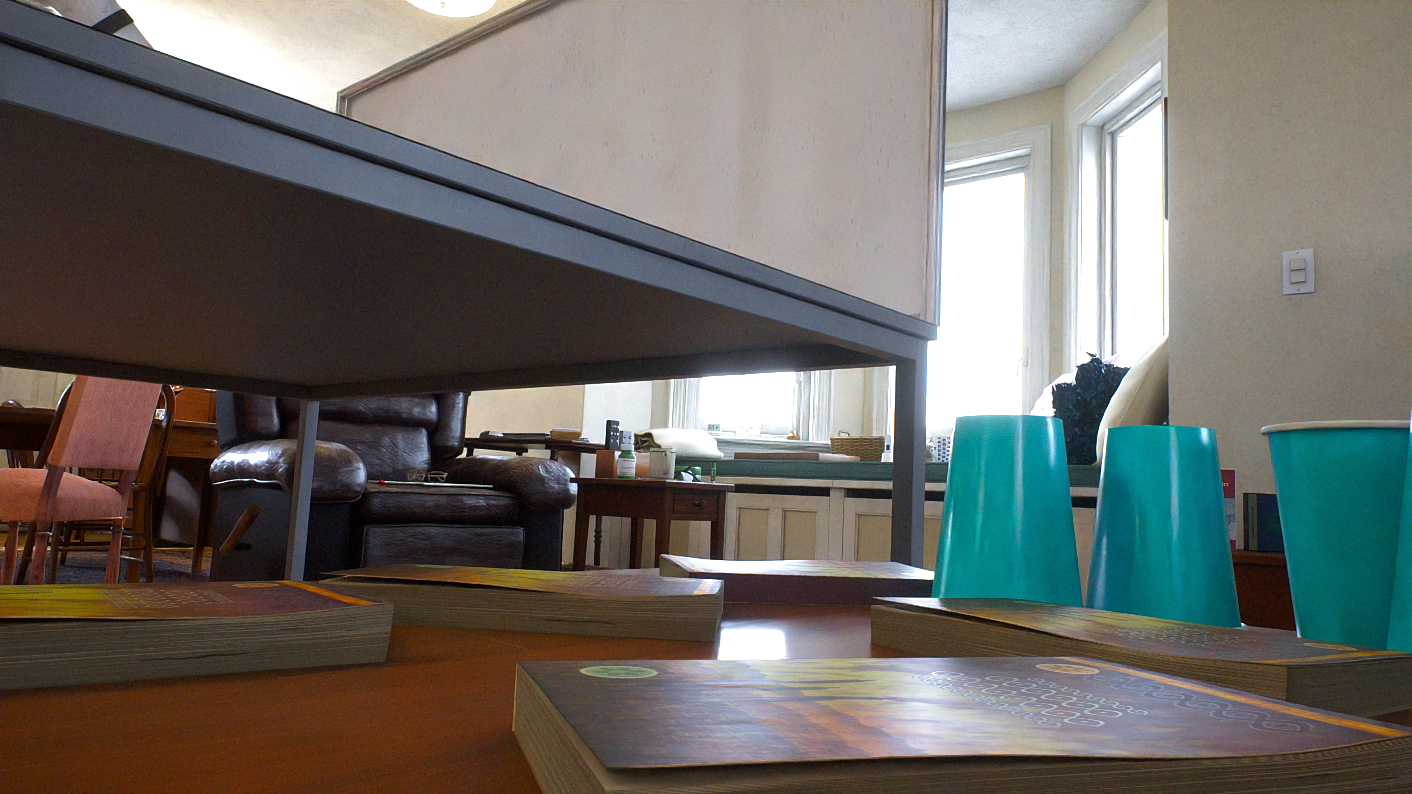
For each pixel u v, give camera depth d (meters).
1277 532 2.211
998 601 0.453
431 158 0.757
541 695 0.208
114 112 0.596
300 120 0.677
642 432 4.042
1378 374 2.297
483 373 2.049
